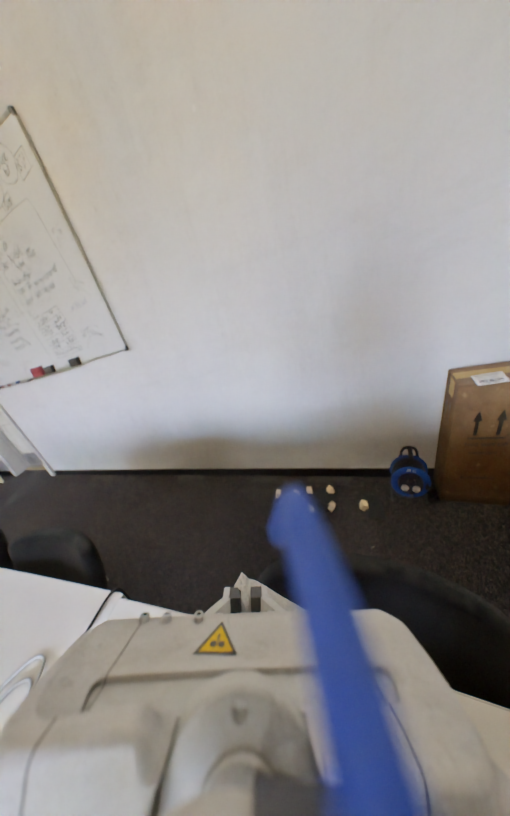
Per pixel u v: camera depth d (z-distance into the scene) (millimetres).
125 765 77
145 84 1003
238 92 924
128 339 1667
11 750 80
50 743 80
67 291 1611
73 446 2638
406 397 1256
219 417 1745
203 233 1190
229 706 86
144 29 934
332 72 833
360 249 1025
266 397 1531
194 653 120
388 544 1235
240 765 82
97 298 1560
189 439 1969
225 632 131
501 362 1044
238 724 85
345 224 1002
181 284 1352
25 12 1034
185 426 1909
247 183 1041
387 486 1474
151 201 1199
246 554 1443
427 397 1224
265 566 1353
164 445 2115
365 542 1277
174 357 1613
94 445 2490
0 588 803
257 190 1041
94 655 122
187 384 1691
